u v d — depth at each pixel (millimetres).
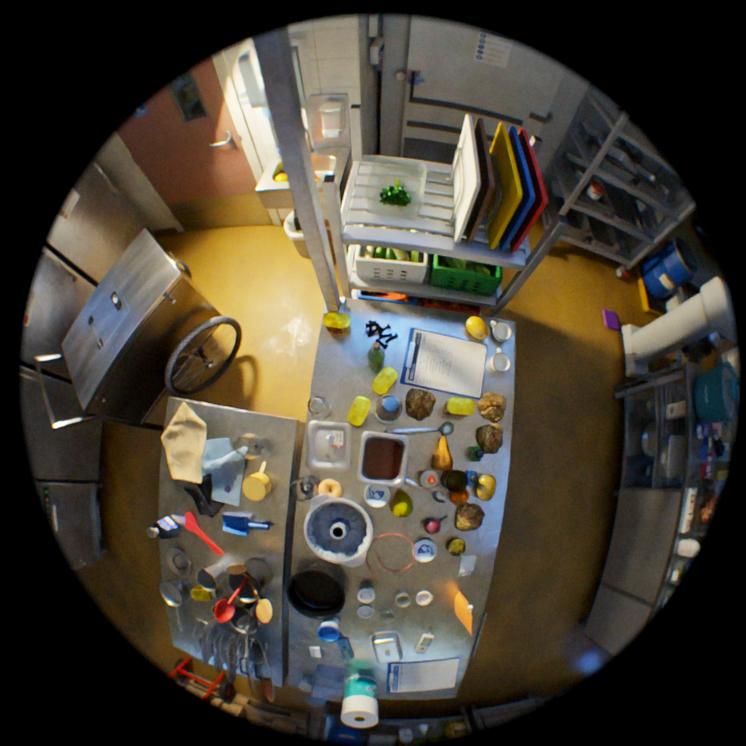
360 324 1316
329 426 1227
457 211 962
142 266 1309
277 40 248
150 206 1956
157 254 1321
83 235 1336
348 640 1045
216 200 2023
